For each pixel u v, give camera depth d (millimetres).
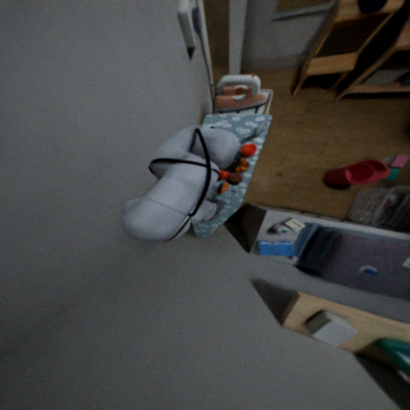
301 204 1302
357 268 473
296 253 648
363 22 779
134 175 356
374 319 270
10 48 135
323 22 842
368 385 244
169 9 299
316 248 587
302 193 1283
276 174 1317
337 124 1117
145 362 227
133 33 242
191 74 467
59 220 223
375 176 964
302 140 1206
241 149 533
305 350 287
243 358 255
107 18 200
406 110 991
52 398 177
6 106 143
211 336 285
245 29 939
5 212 165
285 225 644
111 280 395
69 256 258
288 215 632
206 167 154
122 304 326
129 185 350
